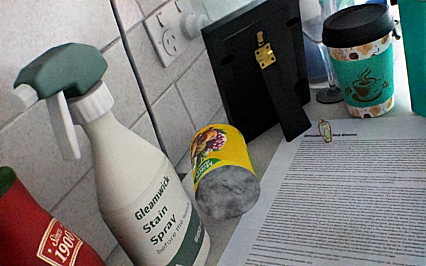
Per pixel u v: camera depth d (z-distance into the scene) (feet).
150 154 1.292
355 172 1.594
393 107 1.852
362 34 1.604
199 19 2.043
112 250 1.722
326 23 1.748
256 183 1.558
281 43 1.838
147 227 1.237
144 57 1.902
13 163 1.365
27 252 1.021
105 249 1.683
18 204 1.006
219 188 1.547
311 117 2.018
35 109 1.436
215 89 2.395
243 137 1.826
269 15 1.726
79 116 1.116
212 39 1.624
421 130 1.658
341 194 1.525
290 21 1.799
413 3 1.463
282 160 1.815
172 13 2.033
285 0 1.735
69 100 1.122
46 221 1.077
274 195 1.648
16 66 1.381
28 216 1.028
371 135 1.741
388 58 1.702
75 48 1.092
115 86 1.749
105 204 1.205
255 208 1.625
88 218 1.615
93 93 1.106
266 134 2.034
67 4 1.556
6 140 1.347
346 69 1.731
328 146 1.782
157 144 1.964
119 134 1.219
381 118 1.812
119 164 1.192
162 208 1.280
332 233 1.393
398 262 1.221
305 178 1.666
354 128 1.822
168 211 1.305
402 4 1.519
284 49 1.866
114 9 1.431
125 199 1.191
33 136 1.427
